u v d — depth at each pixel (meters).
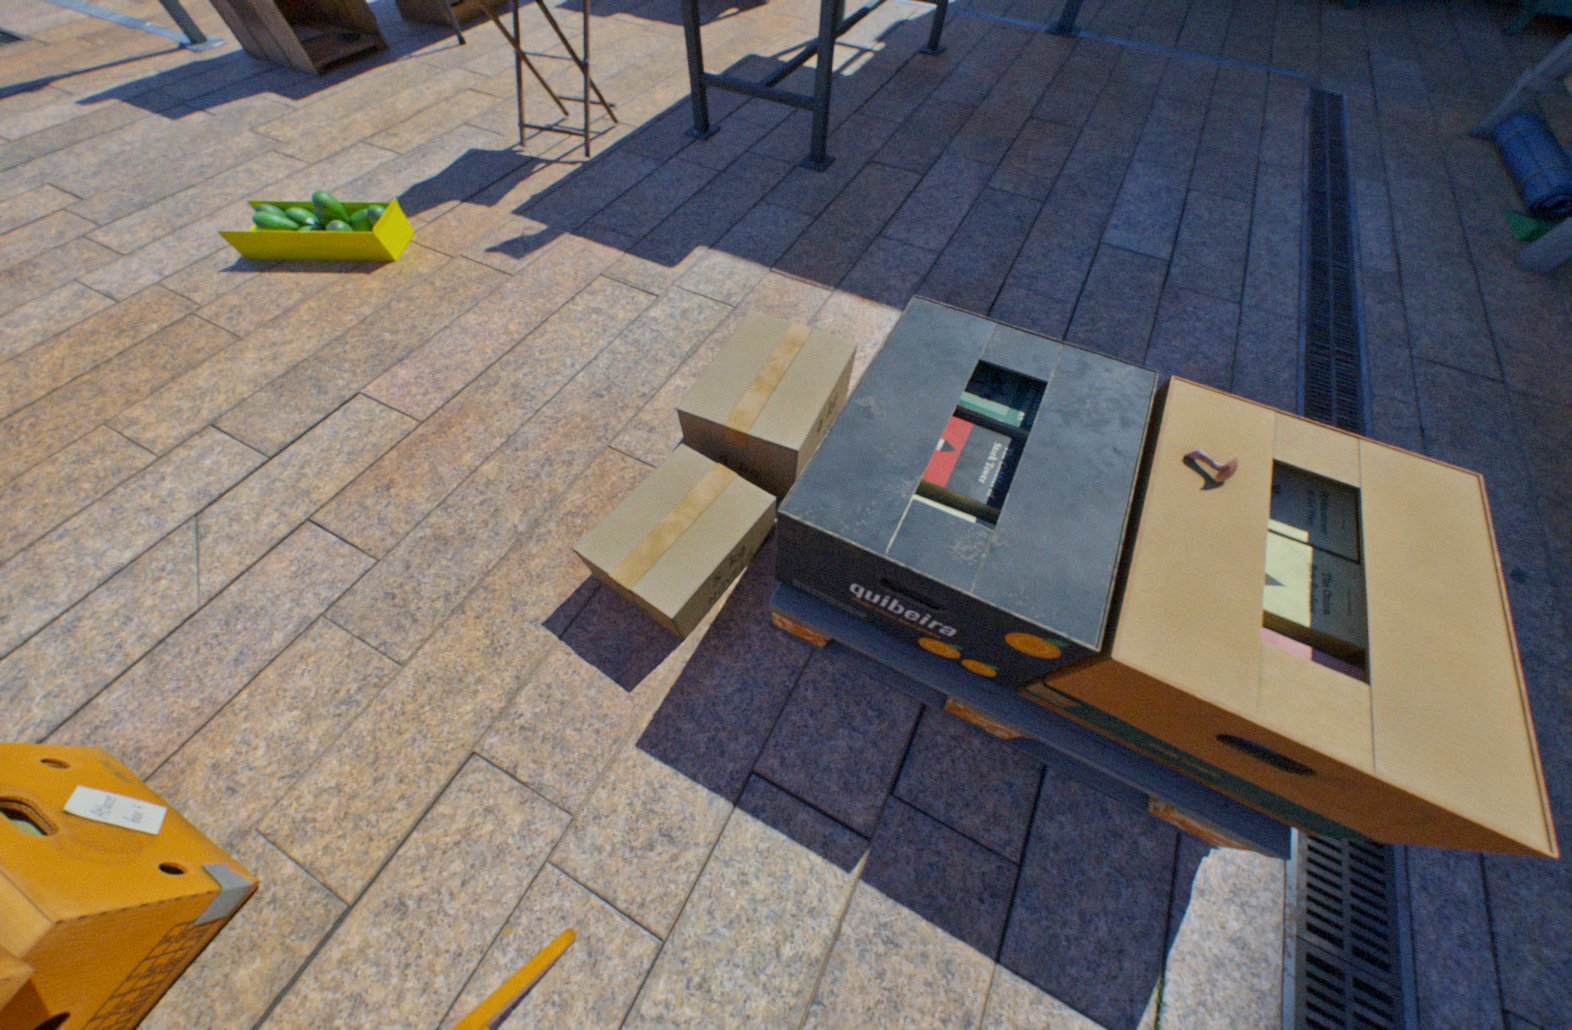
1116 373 0.775
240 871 0.736
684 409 0.975
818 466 0.677
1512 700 0.535
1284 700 0.532
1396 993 0.708
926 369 0.773
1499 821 0.478
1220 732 0.563
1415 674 0.547
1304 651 0.615
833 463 0.679
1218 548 0.623
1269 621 0.655
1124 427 0.720
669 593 0.835
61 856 0.601
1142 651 0.556
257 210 1.481
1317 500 0.736
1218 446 0.706
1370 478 0.682
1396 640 0.566
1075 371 0.776
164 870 0.748
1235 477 0.679
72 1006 0.578
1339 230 1.686
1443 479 0.682
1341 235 1.674
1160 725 0.619
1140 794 0.810
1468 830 0.491
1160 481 0.673
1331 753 0.507
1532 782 0.496
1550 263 1.543
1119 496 0.660
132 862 0.650
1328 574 0.670
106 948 0.585
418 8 2.431
